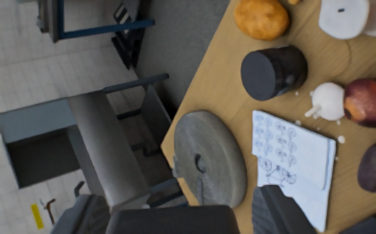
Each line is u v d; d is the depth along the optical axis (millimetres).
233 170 802
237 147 816
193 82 925
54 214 2548
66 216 136
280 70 551
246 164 815
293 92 626
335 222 624
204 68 859
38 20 2375
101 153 2300
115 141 2375
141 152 3008
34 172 2617
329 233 644
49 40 3099
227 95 805
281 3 594
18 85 3023
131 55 3169
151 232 77
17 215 2473
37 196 2582
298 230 119
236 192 824
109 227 81
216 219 80
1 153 2673
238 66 741
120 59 3495
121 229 79
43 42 3083
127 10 2745
